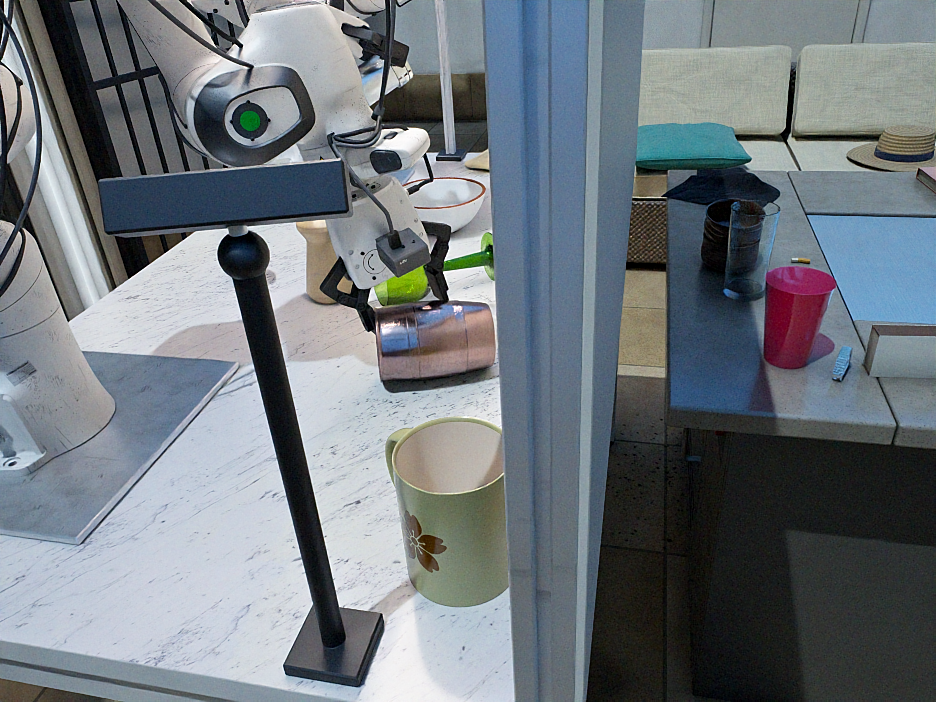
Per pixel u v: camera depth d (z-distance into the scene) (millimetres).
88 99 2366
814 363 1004
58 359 778
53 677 631
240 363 954
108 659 576
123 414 851
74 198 2522
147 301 1133
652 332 2528
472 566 573
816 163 2709
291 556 656
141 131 2815
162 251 2973
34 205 2424
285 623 593
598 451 459
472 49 5049
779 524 1120
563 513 393
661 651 1452
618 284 717
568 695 472
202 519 704
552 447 372
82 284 2661
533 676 470
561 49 274
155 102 2883
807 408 918
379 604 604
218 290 1152
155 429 821
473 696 528
